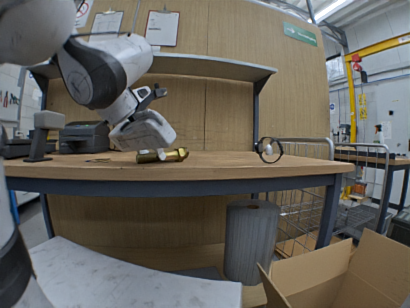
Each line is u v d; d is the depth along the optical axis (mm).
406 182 1033
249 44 1210
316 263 488
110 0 920
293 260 473
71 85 198
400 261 312
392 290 290
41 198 863
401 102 1819
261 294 700
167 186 434
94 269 219
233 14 1159
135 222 1123
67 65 185
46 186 354
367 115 3017
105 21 928
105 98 226
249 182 486
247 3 1176
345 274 514
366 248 466
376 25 2217
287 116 1330
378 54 2429
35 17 70
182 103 1137
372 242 449
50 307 79
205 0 1095
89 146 718
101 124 803
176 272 872
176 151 497
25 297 54
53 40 110
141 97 388
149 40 1027
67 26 116
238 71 1017
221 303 186
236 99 1220
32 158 368
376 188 2371
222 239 1284
